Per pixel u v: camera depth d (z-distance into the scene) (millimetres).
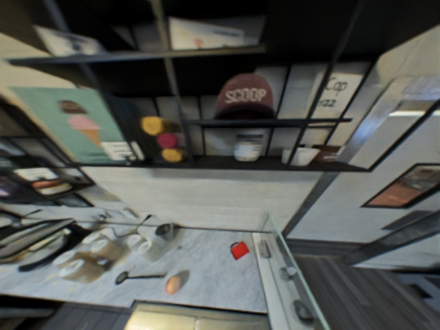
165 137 283
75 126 273
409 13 172
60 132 277
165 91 325
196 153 479
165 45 165
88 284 566
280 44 232
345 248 1109
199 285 562
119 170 572
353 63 284
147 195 688
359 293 1004
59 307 926
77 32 232
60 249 688
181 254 707
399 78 290
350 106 340
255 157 342
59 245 672
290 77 309
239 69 215
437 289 915
